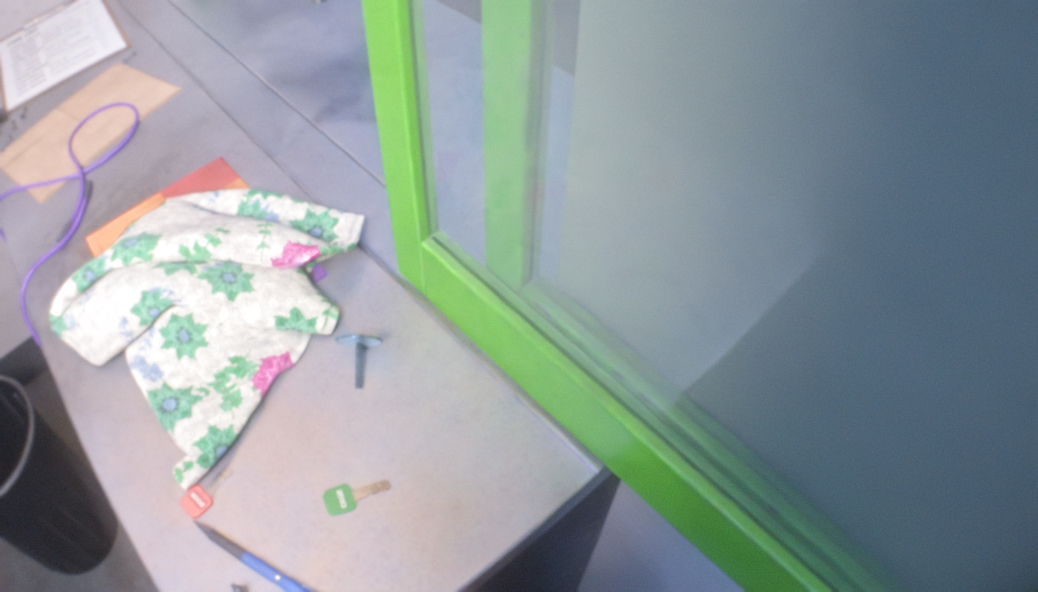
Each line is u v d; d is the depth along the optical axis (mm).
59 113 806
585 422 493
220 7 965
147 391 523
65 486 1190
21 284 621
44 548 1179
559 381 490
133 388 548
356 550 469
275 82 821
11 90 859
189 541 466
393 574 459
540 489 500
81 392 543
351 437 526
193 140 754
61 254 646
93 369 559
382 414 538
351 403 544
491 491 499
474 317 545
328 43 875
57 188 711
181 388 534
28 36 971
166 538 466
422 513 488
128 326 531
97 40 927
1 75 897
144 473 499
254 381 536
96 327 529
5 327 1503
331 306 580
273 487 498
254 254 566
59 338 579
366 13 421
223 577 451
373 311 600
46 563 1250
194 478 484
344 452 517
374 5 408
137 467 502
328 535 475
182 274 541
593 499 600
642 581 744
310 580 453
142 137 764
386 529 480
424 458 515
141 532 468
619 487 657
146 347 544
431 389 553
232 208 649
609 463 499
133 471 499
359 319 595
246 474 503
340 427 531
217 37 904
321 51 863
